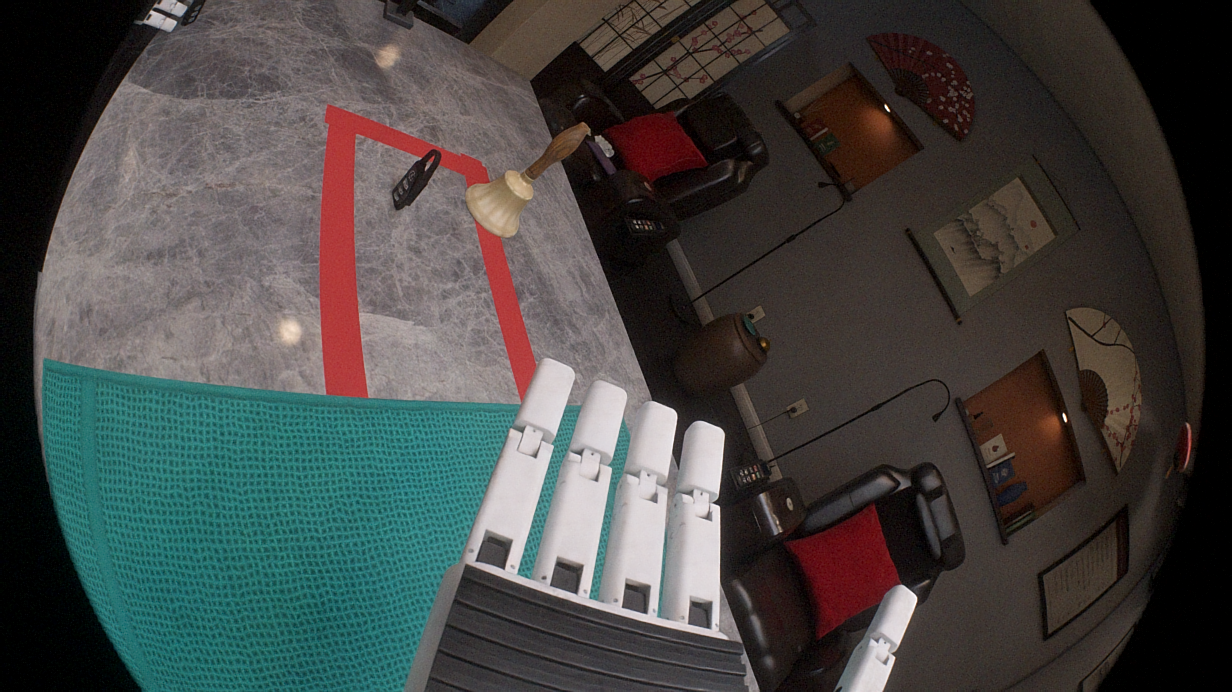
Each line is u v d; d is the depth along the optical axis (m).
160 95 0.241
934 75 2.273
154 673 0.096
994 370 2.062
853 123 2.773
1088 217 1.679
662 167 2.348
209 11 0.303
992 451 2.038
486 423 0.431
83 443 0.130
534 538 0.406
